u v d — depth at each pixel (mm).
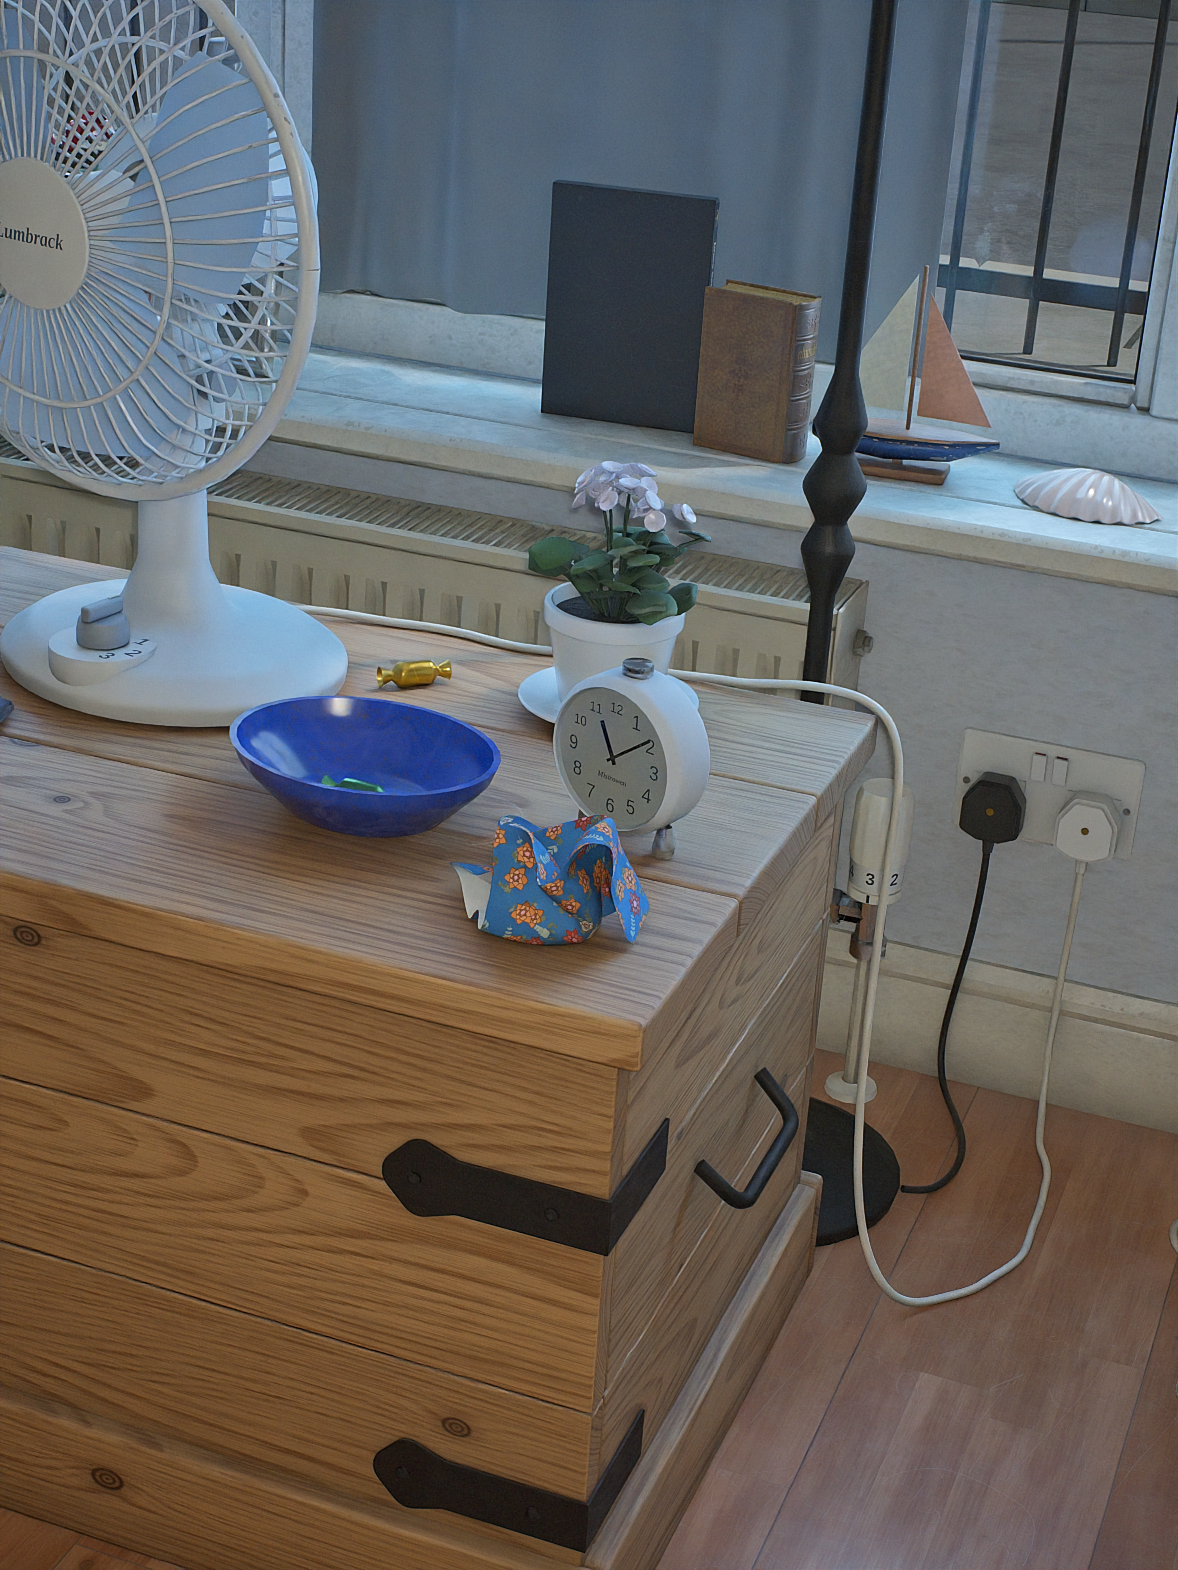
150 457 1530
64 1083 1387
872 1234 1849
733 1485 1579
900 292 1968
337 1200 1346
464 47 2006
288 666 1540
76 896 1307
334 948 1264
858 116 1931
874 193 1601
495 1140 1291
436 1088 1293
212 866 1342
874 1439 1630
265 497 2020
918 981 2043
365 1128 1320
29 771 1441
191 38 1322
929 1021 2051
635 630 1504
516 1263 1317
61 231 1377
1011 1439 1638
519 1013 1232
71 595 1622
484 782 1369
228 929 1279
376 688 1592
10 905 1326
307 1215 1357
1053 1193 1915
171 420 1468
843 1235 1835
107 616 1529
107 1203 1409
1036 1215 1875
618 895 1271
